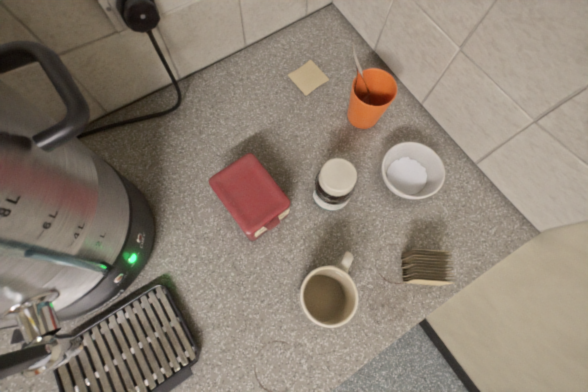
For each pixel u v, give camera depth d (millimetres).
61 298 428
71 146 383
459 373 1331
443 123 674
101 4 470
